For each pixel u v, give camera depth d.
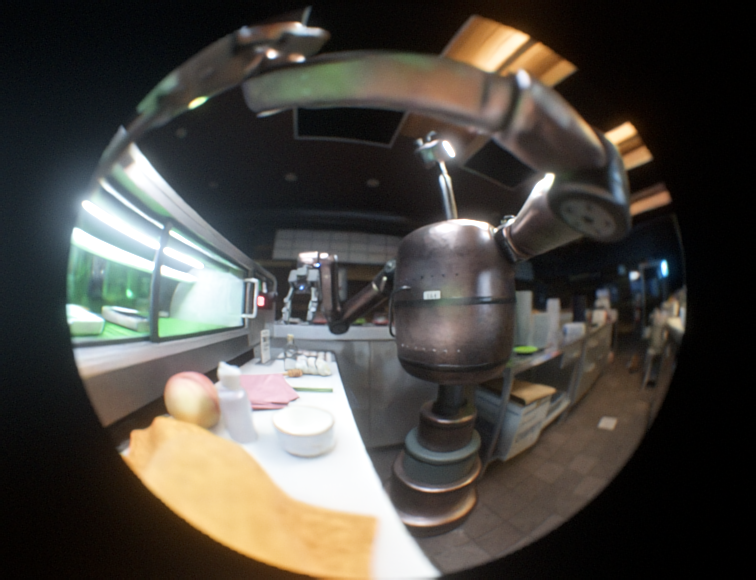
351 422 0.235
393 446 1.165
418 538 0.259
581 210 0.094
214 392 0.156
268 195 2.611
